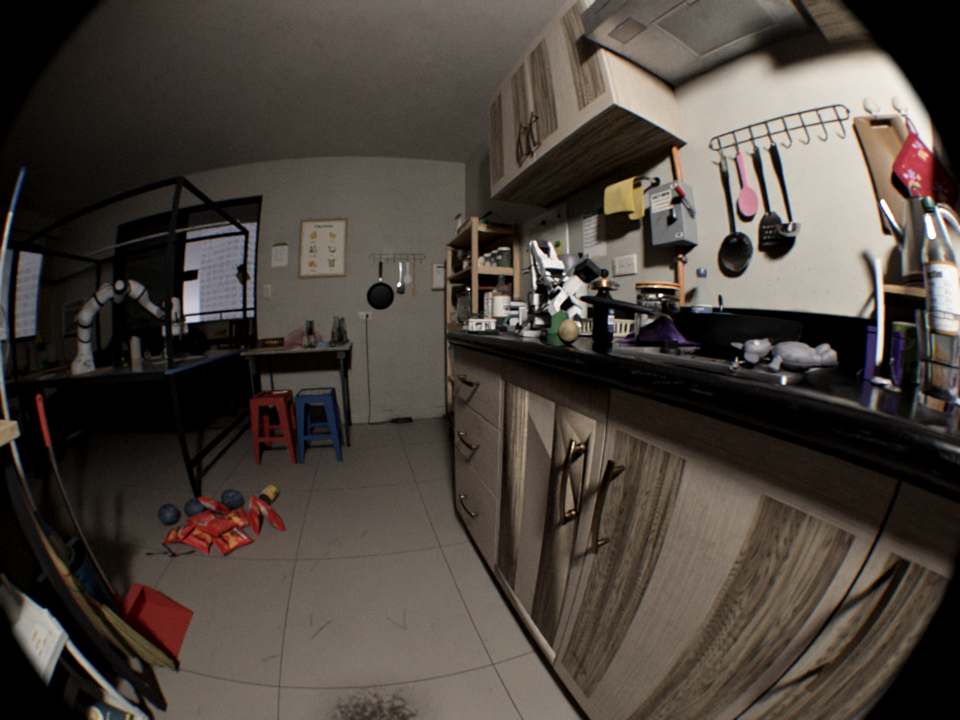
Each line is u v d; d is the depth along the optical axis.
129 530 0.849
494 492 0.905
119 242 1.769
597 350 0.491
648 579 0.346
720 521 0.256
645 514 0.369
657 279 0.948
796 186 0.414
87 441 1.539
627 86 0.607
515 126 1.124
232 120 1.428
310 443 2.289
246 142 1.778
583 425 0.507
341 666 0.606
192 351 1.900
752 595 0.192
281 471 1.789
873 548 0.078
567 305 0.677
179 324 1.627
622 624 0.376
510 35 1.059
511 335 0.922
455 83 1.519
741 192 0.569
